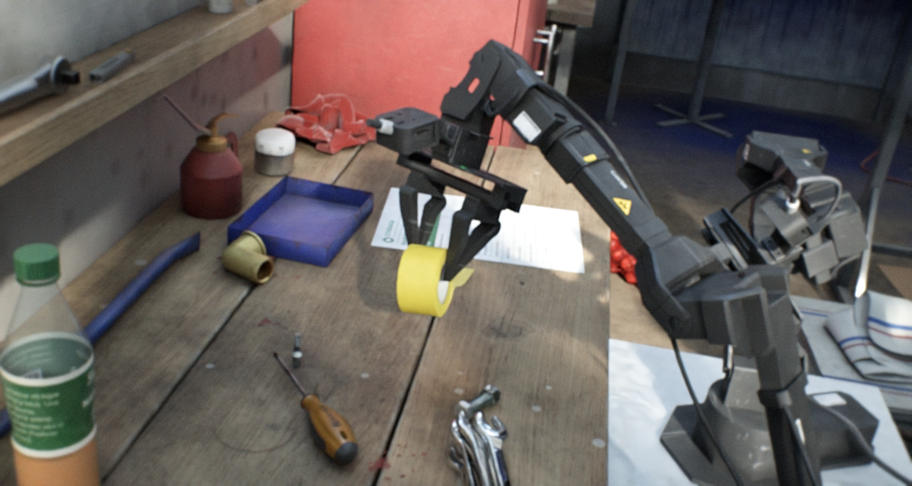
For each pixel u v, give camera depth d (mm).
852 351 2508
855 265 3236
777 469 776
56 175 1062
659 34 5450
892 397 2378
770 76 5462
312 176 1458
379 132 829
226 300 1088
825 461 1223
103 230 1198
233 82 1571
